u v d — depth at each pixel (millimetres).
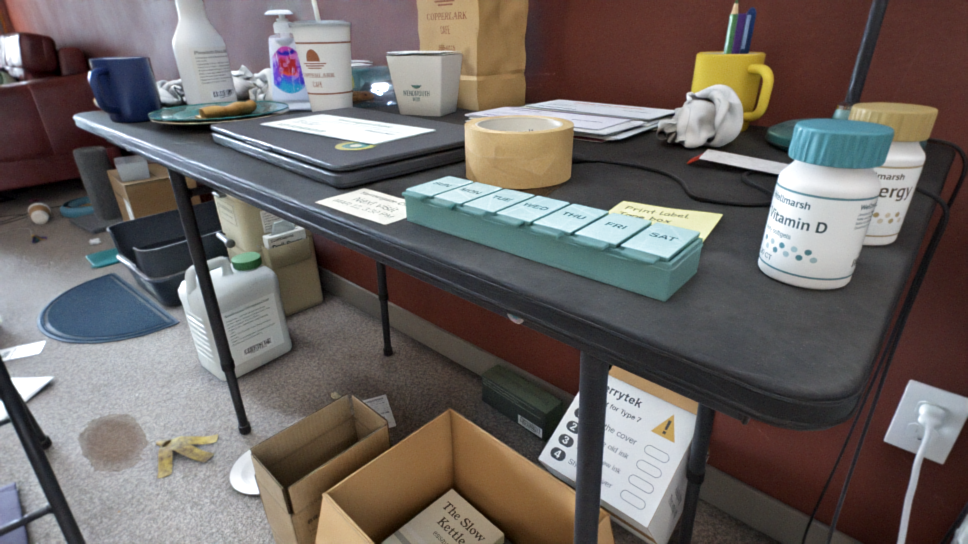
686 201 417
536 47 957
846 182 251
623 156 563
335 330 1632
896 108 305
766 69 605
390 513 881
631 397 914
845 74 660
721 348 228
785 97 714
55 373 1448
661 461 832
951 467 726
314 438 952
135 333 1618
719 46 748
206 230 2124
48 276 2031
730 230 357
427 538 865
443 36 901
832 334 236
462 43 869
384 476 841
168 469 1119
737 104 569
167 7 2039
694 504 854
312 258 1715
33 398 1350
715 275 294
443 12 883
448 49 902
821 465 853
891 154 304
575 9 880
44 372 1453
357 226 382
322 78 778
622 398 919
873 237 324
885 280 285
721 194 433
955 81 594
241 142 593
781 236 276
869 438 787
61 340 1597
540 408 1158
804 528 899
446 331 1458
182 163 602
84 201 2831
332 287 1842
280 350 1490
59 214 2729
